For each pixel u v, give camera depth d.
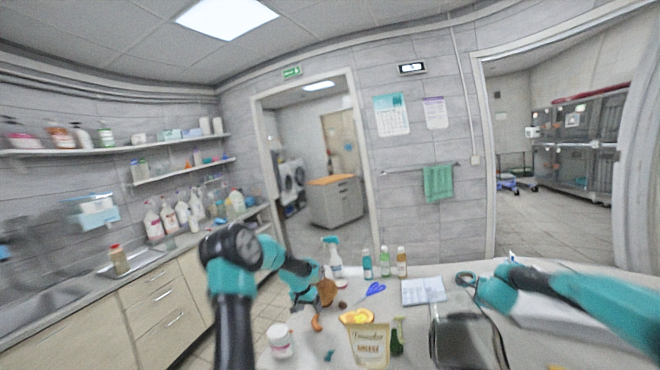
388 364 0.600
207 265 0.404
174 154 2.289
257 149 2.811
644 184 1.566
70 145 1.365
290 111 6.066
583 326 0.631
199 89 2.610
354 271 1.234
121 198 1.701
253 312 2.084
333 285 0.973
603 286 0.319
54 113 1.443
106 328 1.160
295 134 6.148
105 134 1.524
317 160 6.070
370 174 2.363
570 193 3.207
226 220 2.259
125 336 1.221
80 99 1.542
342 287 1.087
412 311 0.815
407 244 2.367
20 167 1.322
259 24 1.605
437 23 1.767
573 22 1.497
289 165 5.435
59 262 1.397
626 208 1.645
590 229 2.269
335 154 8.755
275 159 3.425
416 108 2.069
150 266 1.369
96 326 1.132
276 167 3.434
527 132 3.570
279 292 2.421
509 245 2.221
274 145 5.791
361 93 2.232
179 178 2.333
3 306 1.275
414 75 2.003
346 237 3.643
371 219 2.450
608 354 0.582
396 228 2.380
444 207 2.150
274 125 6.157
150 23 1.257
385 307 0.885
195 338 1.590
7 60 1.362
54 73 1.460
